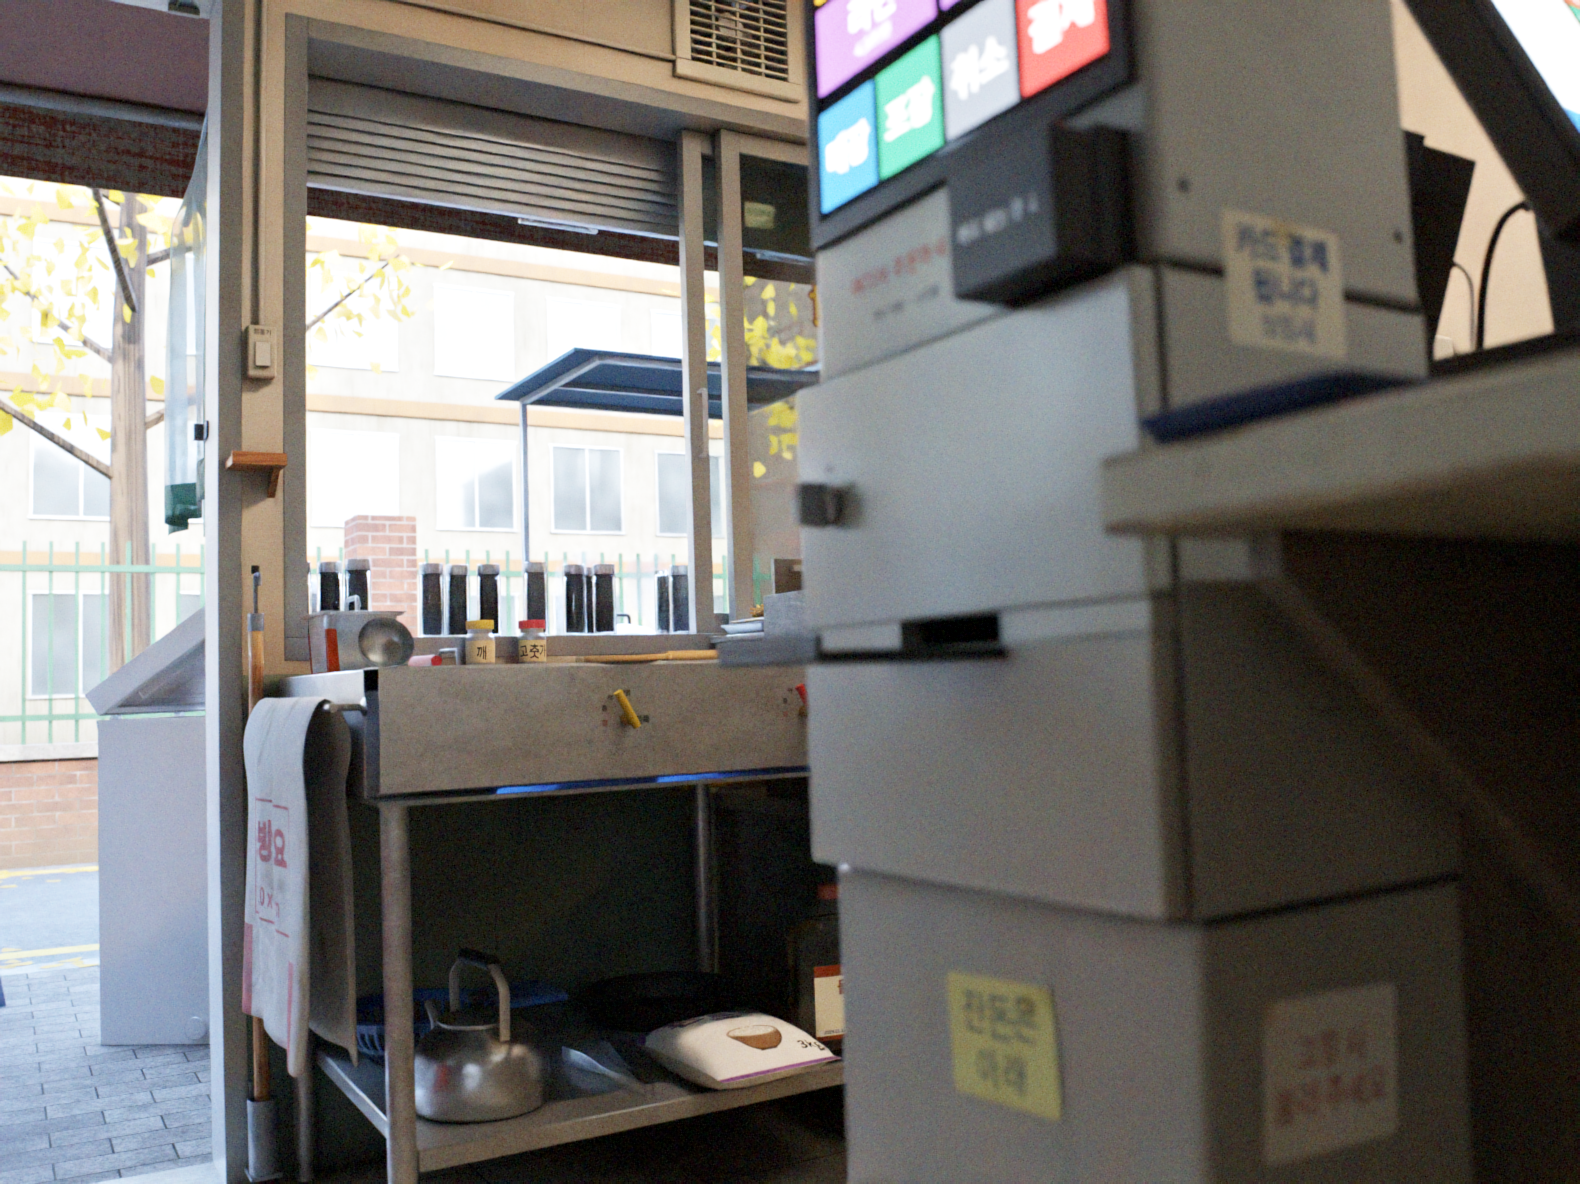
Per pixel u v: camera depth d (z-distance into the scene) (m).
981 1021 0.725
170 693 3.418
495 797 1.818
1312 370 0.670
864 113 0.823
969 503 0.712
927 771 0.742
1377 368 0.698
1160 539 0.608
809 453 0.850
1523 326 2.432
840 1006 2.098
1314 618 0.557
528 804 2.552
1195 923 0.604
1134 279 0.613
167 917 3.195
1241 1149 0.603
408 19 2.549
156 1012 3.180
